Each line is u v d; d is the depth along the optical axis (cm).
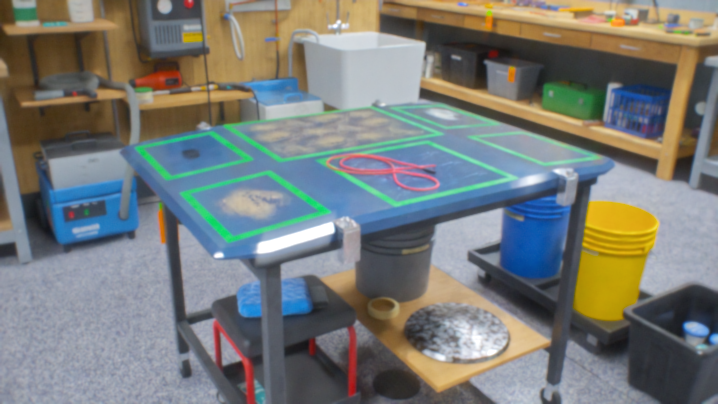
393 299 222.8
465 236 334.2
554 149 191.4
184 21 333.0
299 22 393.6
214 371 189.3
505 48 602.6
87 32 303.7
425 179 161.5
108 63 342.1
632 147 435.0
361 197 149.4
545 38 480.9
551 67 560.4
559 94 492.8
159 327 251.8
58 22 305.3
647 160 457.5
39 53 325.4
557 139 503.6
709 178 423.8
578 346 244.1
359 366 230.5
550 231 262.5
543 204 257.3
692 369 199.4
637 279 237.5
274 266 134.8
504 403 213.2
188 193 154.7
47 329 249.4
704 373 202.6
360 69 356.9
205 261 304.0
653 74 480.0
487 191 156.9
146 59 353.5
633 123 448.5
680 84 397.7
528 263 269.2
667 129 410.5
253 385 178.8
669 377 207.2
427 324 206.7
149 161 176.8
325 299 190.8
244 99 375.6
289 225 136.3
